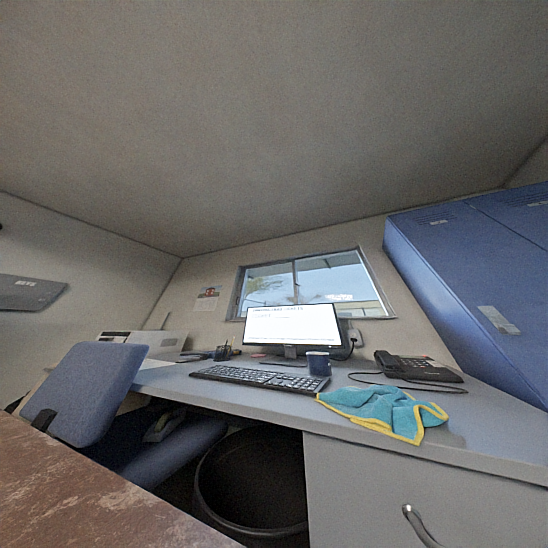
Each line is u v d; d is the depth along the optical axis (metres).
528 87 0.704
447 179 1.140
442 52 0.614
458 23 0.556
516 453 0.211
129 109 0.772
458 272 0.575
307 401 0.362
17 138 0.889
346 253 1.465
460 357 0.659
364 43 0.594
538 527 0.181
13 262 1.172
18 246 1.213
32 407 0.470
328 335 0.791
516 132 0.866
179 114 0.791
